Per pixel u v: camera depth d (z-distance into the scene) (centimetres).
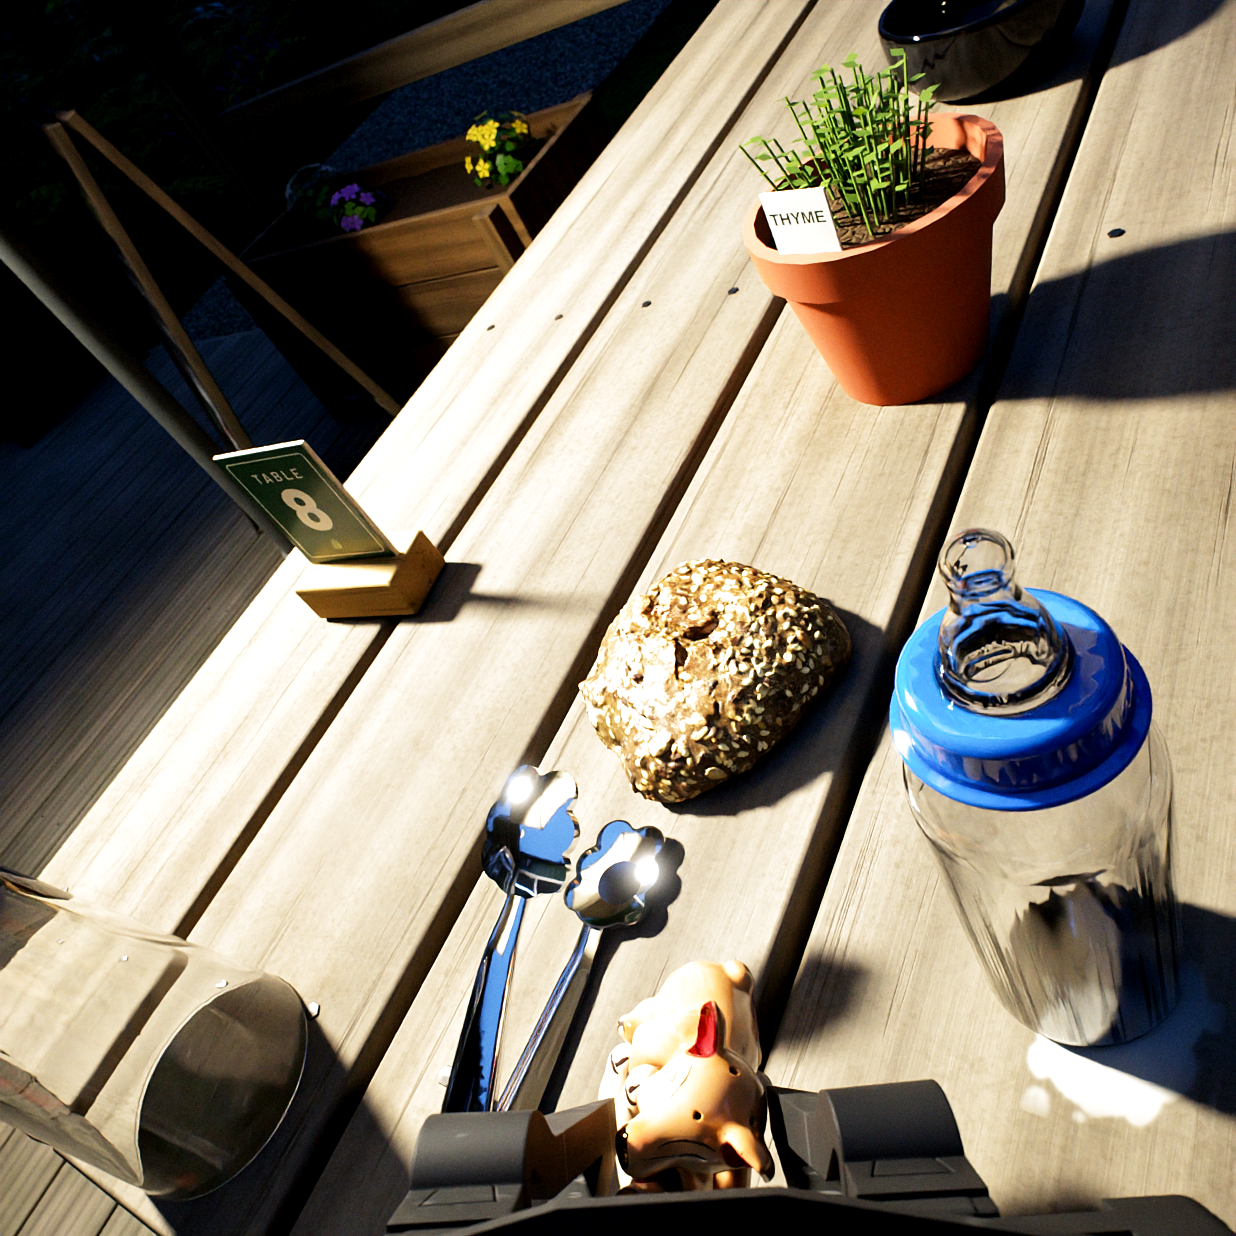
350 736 50.3
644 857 37.4
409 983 39.3
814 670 37.6
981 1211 13.7
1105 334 45.5
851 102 73.9
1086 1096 26.3
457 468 63.5
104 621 243.1
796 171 42.3
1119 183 52.7
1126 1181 24.9
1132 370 43.3
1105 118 57.4
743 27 95.8
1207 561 35.5
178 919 47.0
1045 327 47.6
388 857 43.5
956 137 44.7
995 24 59.7
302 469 49.9
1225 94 53.8
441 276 205.0
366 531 52.7
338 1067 37.5
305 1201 35.8
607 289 71.1
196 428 132.2
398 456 68.2
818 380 52.8
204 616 222.5
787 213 41.1
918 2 68.6
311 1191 36.0
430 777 45.7
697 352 60.1
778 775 37.4
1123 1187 24.9
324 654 56.2
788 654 37.2
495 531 56.9
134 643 228.9
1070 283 49.0
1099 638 18.3
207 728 56.4
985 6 68.9
